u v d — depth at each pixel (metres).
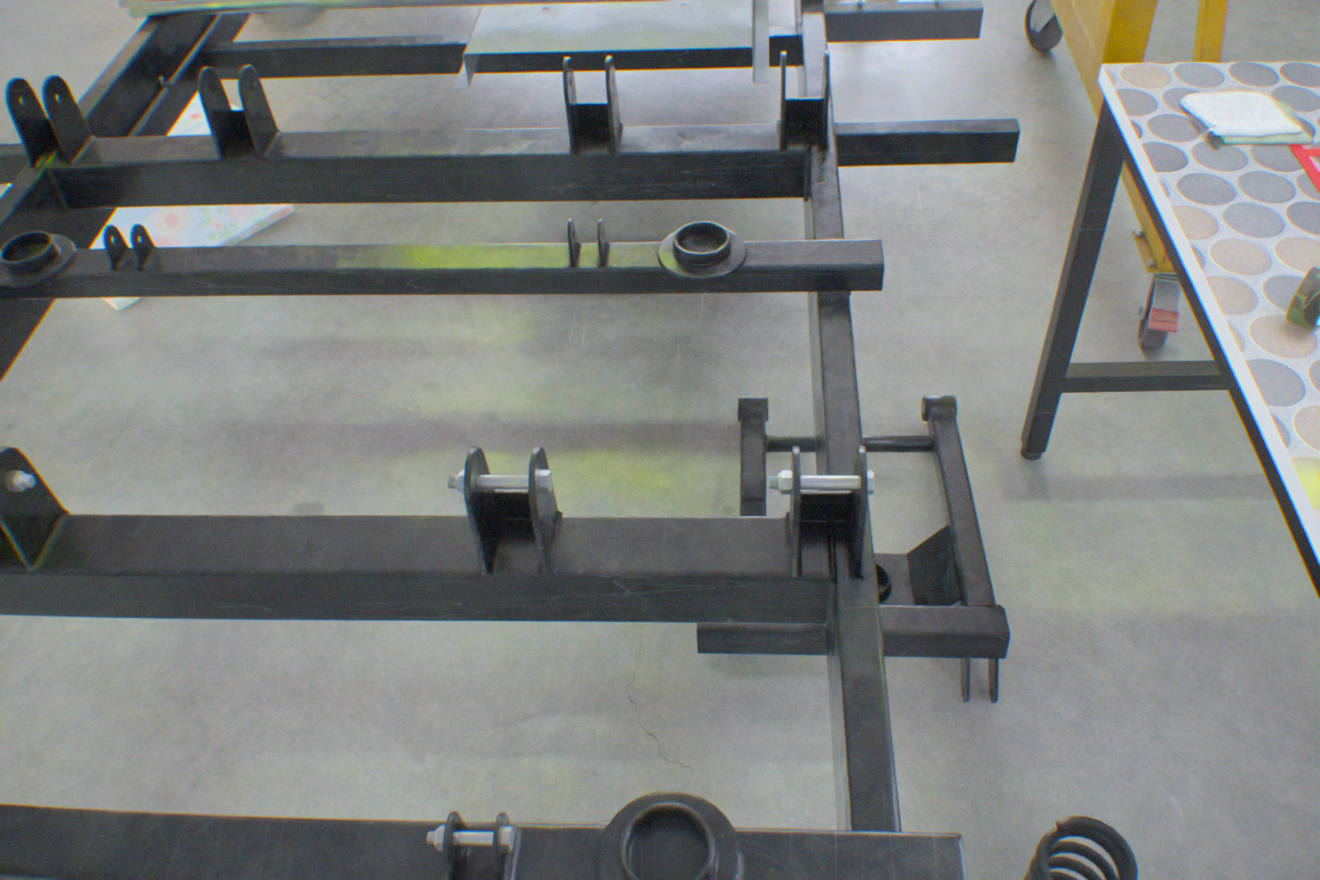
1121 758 1.785
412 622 2.032
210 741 1.884
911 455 2.258
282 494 2.267
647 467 2.270
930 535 2.114
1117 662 1.907
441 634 2.011
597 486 2.240
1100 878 1.518
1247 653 1.906
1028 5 3.347
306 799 1.803
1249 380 1.218
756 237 2.797
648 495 2.217
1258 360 1.227
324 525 1.430
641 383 2.445
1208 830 1.695
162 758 1.865
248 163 2.069
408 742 1.865
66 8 3.966
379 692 1.934
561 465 2.285
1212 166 1.489
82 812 1.111
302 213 2.962
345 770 1.835
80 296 1.783
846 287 1.700
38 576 1.406
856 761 1.167
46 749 1.884
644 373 2.467
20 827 1.101
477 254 1.739
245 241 2.886
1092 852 1.490
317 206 2.981
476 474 1.302
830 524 1.384
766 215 2.859
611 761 1.822
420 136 2.092
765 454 2.163
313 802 1.799
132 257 1.777
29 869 1.070
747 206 2.891
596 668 1.945
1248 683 1.866
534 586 1.373
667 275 1.699
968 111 3.154
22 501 1.376
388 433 2.374
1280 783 1.740
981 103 3.181
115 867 1.069
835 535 1.378
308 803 1.798
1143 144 1.532
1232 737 1.800
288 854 1.073
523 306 2.651
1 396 2.517
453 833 1.031
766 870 1.041
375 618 1.435
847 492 1.359
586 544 1.387
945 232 2.770
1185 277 1.414
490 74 3.437
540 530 1.305
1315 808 1.708
